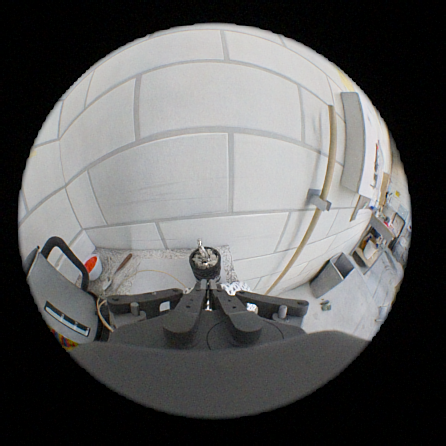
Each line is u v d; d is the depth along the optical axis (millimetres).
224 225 303
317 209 249
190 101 132
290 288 843
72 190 161
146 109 123
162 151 185
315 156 201
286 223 327
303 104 116
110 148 149
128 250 310
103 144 136
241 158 210
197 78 97
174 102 128
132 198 230
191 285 226
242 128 174
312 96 87
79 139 90
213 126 170
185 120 156
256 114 154
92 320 67
